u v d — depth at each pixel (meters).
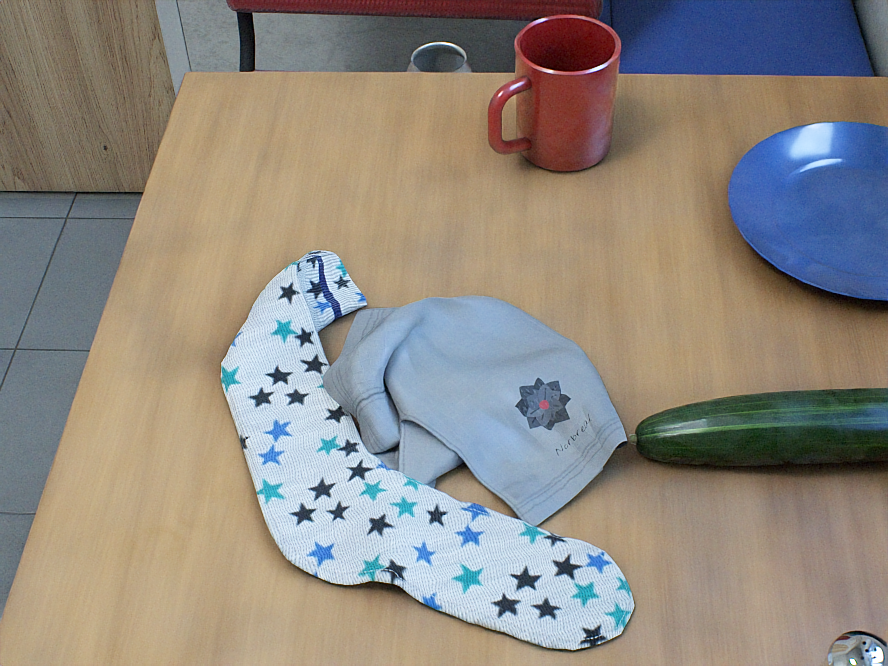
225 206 0.988
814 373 0.849
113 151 2.101
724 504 0.779
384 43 1.852
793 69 1.513
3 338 1.946
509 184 0.994
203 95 1.090
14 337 1.946
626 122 1.044
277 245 0.955
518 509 0.775
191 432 0.832
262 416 0.830
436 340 0.859
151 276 0.936
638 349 0.870
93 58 1.968
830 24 1.591
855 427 0.765
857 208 0.955
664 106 1.057
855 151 0.993
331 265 0.916
